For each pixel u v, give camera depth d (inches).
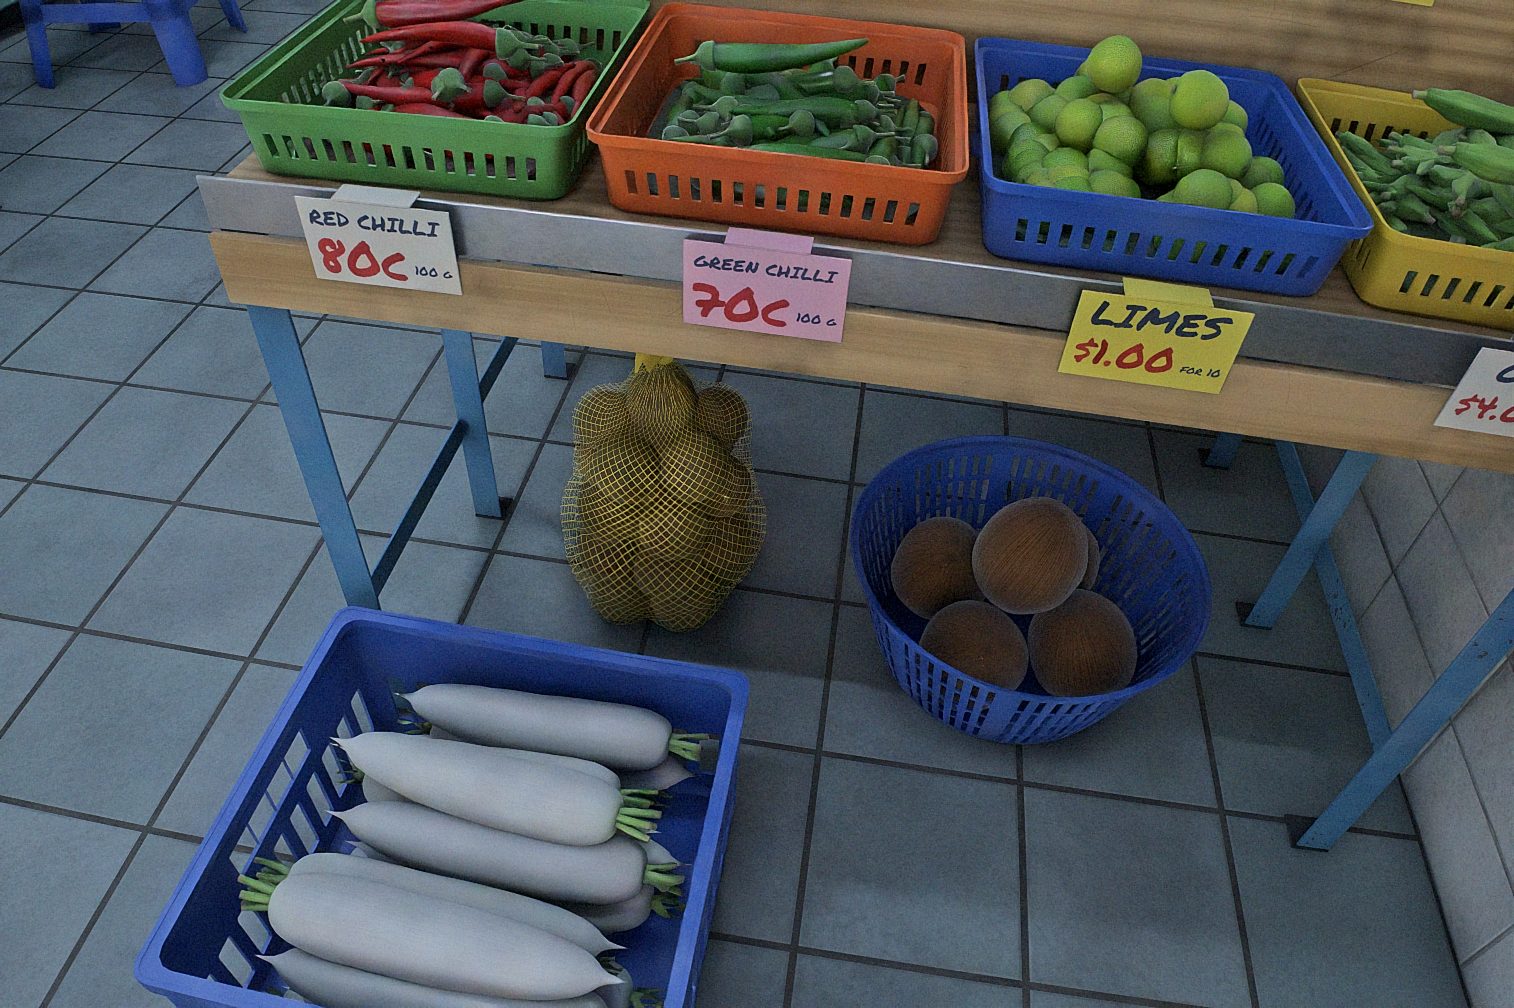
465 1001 26.48
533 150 23.97
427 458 50.84
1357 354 23.19
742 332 24.94
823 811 38.16
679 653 43.07
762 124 24.85
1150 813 38.73
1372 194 25.79
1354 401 23.66
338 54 28.70
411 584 44.96
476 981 26.09
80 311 58.41
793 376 57.19
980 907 35.75
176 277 61.35
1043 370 24.41
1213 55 29.00
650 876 29.77
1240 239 22.86
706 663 42.78
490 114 25.96
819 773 39.31
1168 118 25.41
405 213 23.83
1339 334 22.91
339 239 24.62
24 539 45.54
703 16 29.84
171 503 47.69
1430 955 35.02
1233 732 41.58
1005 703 36.51
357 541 33.42
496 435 52.34
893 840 37.45
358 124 24.02
